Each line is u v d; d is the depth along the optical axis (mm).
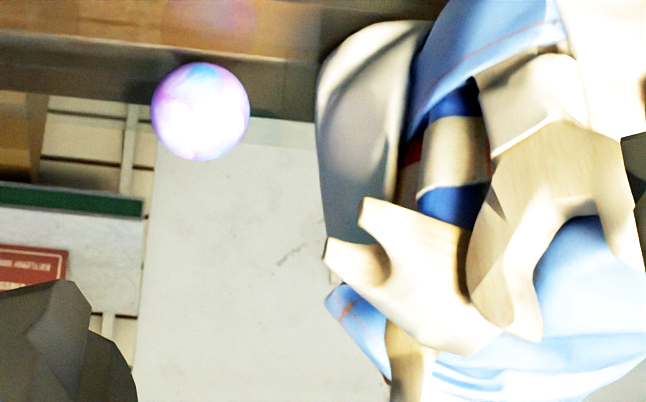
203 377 2164
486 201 440
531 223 426
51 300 125
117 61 601
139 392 2144
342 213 535
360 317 533
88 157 2260
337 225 542
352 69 541
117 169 2258
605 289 444
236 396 2159
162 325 2187
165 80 562
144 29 592
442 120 476
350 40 542
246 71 603
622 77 444
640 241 107
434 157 470
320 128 550
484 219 438
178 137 557
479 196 462
